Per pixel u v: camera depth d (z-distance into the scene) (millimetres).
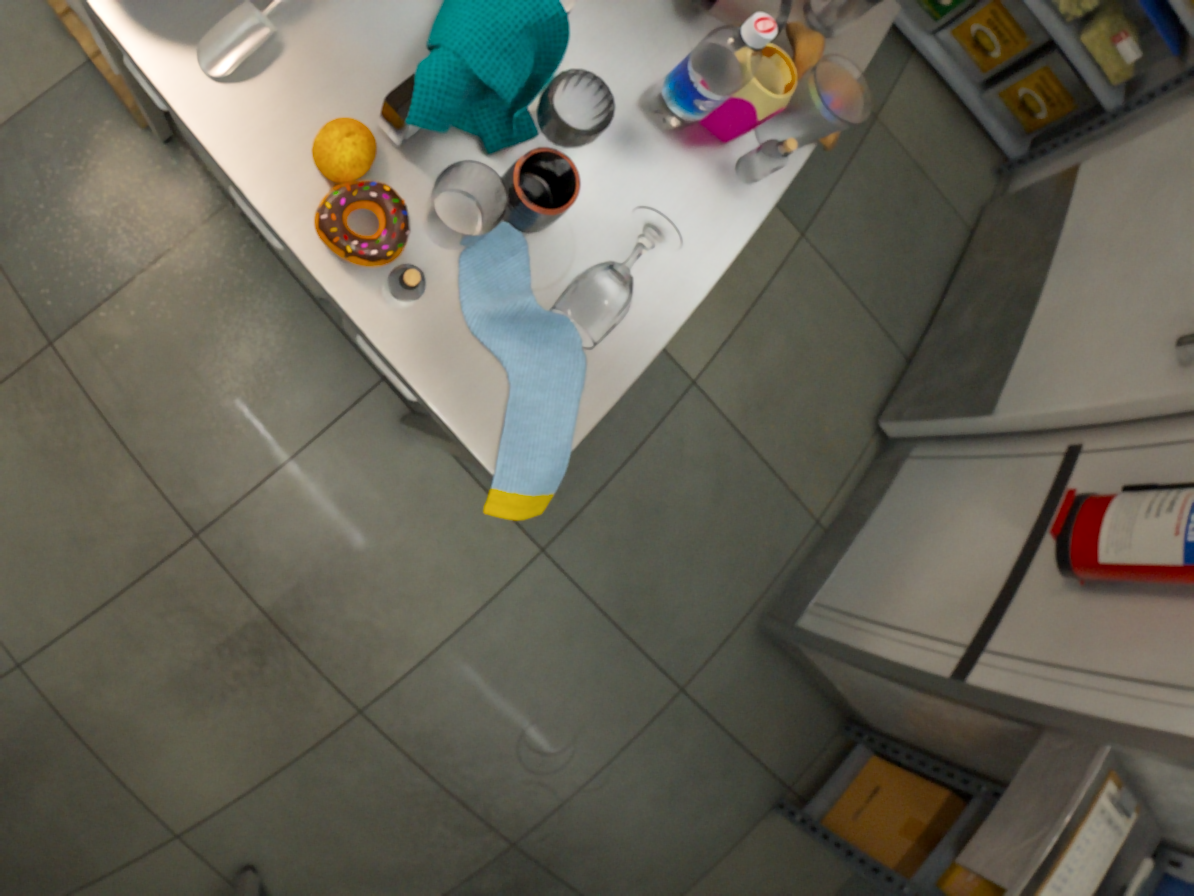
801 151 813
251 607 1279
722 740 1138
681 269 748
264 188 768
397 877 1015
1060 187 1344
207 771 1118
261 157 782
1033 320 1134
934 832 668
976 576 827
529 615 1285
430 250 748
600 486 1401
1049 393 933
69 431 1406
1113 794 284
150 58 824
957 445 1167
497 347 706
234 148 784
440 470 1412
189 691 1195
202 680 1207
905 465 1284
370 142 764
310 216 758
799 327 1549
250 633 1256
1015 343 1143
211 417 1438
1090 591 561
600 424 1457
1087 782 313
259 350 1501
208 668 1219
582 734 1166
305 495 1382
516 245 747
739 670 1212
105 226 1592
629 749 1145
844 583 1140
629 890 971
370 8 862
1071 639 527
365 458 1418
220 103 805
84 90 1724
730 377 1500
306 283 1465
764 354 1522
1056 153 1558
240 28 836
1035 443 938
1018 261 1336
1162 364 674
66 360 1467
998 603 726
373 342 708
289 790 1108
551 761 1140
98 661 1207
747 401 1477
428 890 998
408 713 1193
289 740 1159
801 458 1418
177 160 1663
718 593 1294
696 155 804
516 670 1234
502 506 646
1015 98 1598
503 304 701
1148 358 718
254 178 772
